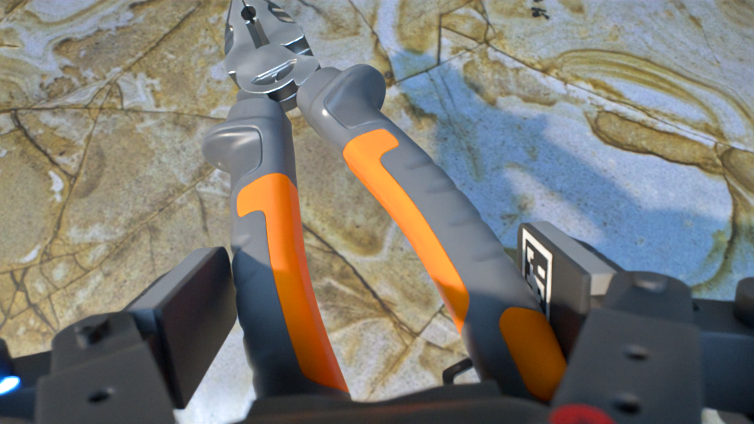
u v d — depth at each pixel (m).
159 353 0.079
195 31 0.276
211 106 0.257
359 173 0.124
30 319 0.213
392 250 0.226
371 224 0.231
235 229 0.116
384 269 0.222
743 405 0.066
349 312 0.215
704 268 0.222
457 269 0.098
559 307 0.091
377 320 0.214
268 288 0.103
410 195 0.110
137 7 0.284
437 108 0.256
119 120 0.254
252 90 0.146
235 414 0.199
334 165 0.243
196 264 0.099
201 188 0.238
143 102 0.258
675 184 0.239
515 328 0.090
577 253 0.089
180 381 0.083
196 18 0.280
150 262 0.224
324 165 0.243
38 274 0.222
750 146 0.247
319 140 0.248
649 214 0.233
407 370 0.206
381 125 0.125
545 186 0.238
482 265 0.098
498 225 0.231
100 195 0.237
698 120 0.253
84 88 0.262
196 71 0.265
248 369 0.206
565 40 0.273
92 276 0.221
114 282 0.220
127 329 0.069
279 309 0.100
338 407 0.052
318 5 0.283
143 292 0.095
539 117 0.254
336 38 0.274
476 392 0.052
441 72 0.265
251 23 0.178
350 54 0.269
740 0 0.286
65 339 0.067
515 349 0.088
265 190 0.118
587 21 0.279
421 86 0.261
